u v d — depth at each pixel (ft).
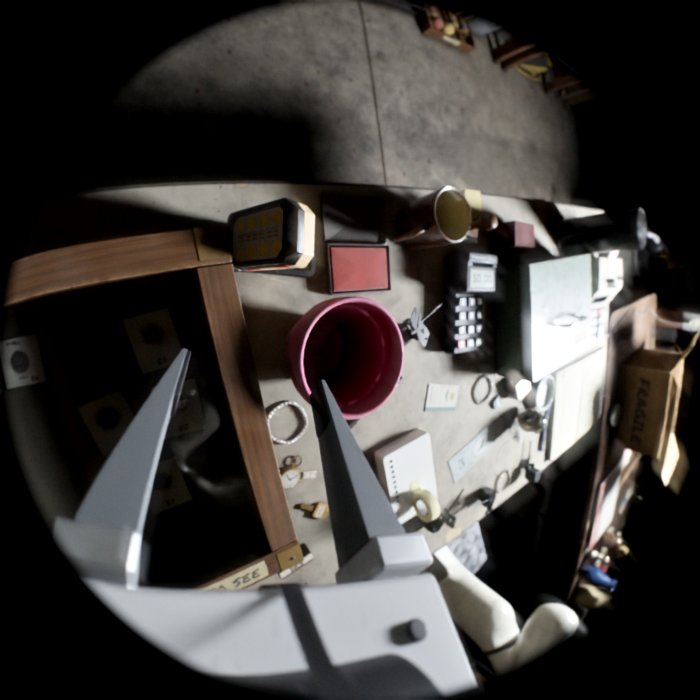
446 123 4.848
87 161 2.585
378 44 4.022
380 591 0.263
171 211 1.120
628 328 3.843
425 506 1.743
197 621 0.185
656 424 3.495
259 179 3.506
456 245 1.911
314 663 0.170
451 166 5.007
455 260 1.783
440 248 1.845
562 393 2.820
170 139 2.963
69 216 0.941
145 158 2.874
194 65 2.918
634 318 3.959
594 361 3.185
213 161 3.222
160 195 1.091
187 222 1.155
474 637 1.860
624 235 2.082
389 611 0.251
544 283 1.962
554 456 2.921
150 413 0.353
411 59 4.344
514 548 7.949
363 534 0.356
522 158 6.015
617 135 7.619
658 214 12.411
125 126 2.708
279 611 0.216
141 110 2.754
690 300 7.896
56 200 0.905
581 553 4.218
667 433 3.182
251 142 3.394
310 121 3.708
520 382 2.306
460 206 1.536
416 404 1.901
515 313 2.017
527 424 2.348
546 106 6.388
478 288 1.788
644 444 3.672
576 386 2.977
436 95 4.675
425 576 0.296
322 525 1.656
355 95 3.965
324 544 1.679
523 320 1.980
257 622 0.202
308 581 1.655
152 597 0.183
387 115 4.261
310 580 1.661
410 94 4.417
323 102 3.755
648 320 4.413
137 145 2.810
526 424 2.353
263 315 1.358
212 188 1.183
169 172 3.016
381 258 1.583
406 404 1.858
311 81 3.630
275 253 0.987
